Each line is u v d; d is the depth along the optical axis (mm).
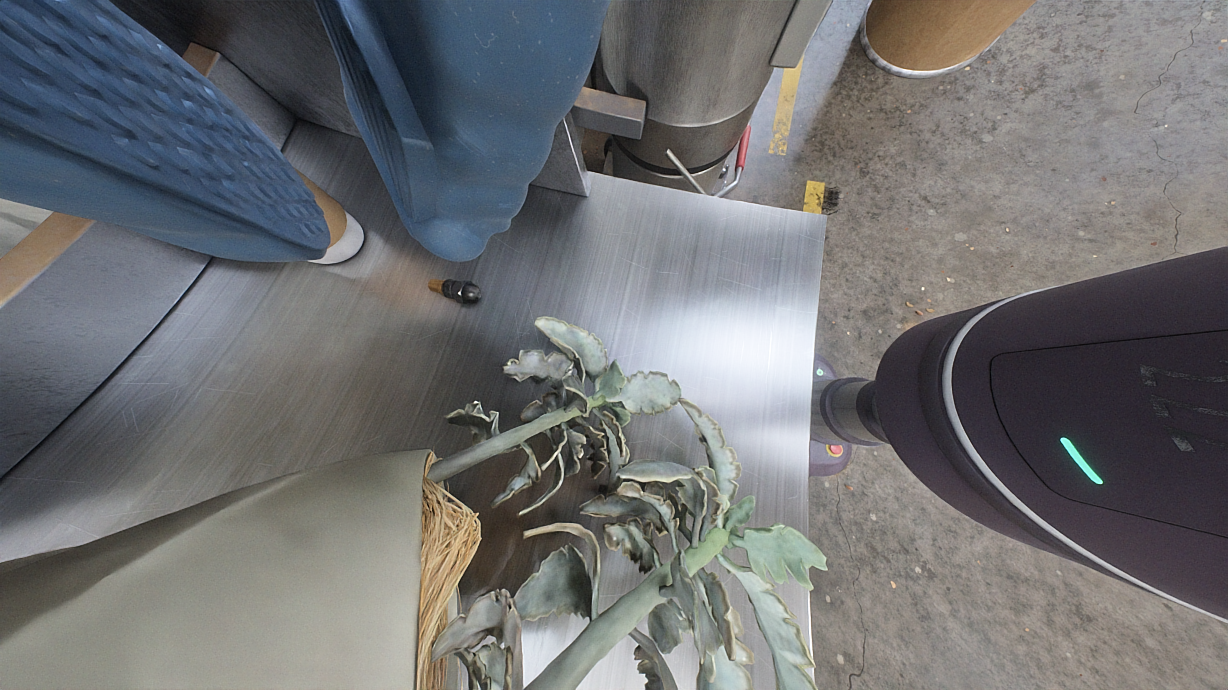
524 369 164
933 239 1263
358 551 75
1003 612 979
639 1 483
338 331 199
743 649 133
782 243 224
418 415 188
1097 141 1357
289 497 85
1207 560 238
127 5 198
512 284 210
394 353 197
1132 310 251
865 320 1177
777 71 1448
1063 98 1403
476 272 212
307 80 200
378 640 67
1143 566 267
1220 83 1399
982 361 302
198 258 203
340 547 74
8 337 170
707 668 121
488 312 205
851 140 1370
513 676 102
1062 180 1322
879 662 935
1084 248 1256
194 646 61
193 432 184
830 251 1244
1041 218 1285
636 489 147
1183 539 238
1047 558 1015
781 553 137
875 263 1235
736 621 133
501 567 170
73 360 181
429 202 67
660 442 188
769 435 191
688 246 222
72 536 174
